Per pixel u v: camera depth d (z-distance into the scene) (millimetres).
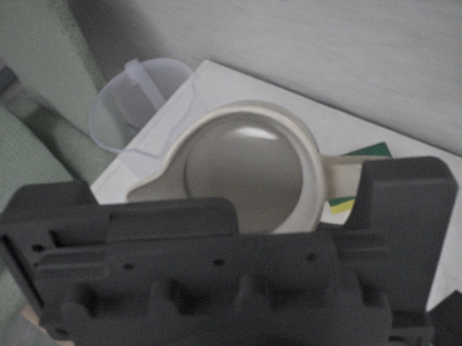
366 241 102
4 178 895
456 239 442
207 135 286
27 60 882
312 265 98
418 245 120
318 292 103
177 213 107
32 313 908
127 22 810
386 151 491
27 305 896
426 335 134
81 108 850
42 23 700
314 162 193
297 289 103
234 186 292
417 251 121
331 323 102
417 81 446
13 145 917
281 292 104
